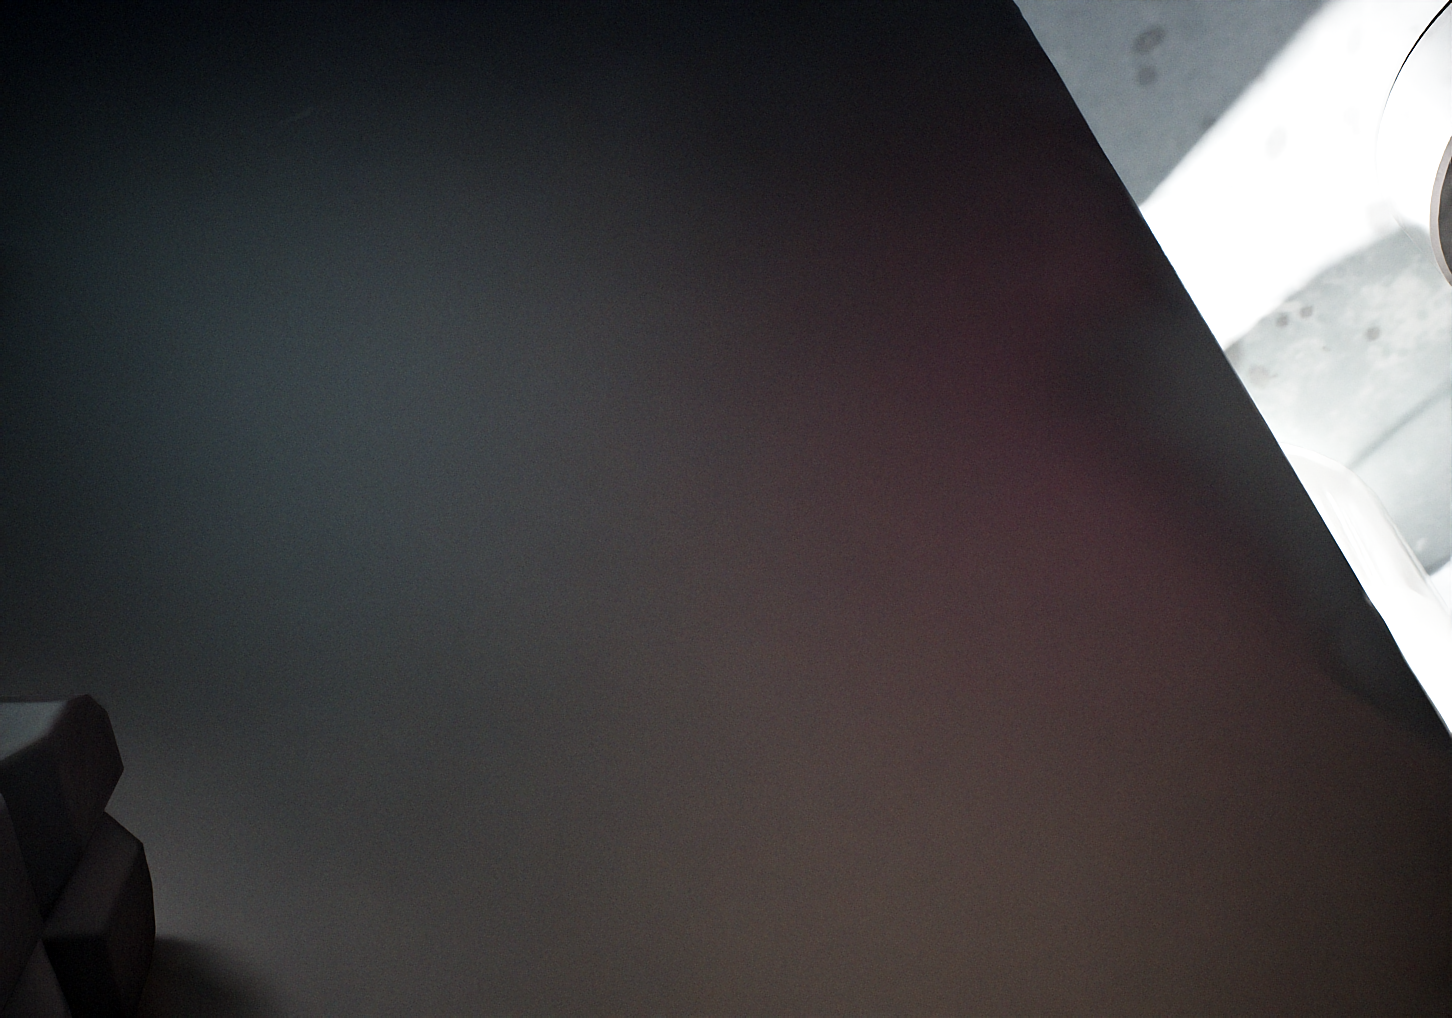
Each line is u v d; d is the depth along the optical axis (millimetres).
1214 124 239
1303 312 263
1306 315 264
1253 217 250
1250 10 226
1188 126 239
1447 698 226
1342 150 242
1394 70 233
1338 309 263
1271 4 226
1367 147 242
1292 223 251
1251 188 247
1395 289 261
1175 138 240
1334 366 272
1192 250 254
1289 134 240
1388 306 263
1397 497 293
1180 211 249
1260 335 267
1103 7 225
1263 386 274
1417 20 228
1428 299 262
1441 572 307
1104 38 229
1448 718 222
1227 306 262
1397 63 232
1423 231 231
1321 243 254
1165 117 238
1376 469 288
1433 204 224
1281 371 272
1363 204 249
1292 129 240
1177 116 238
